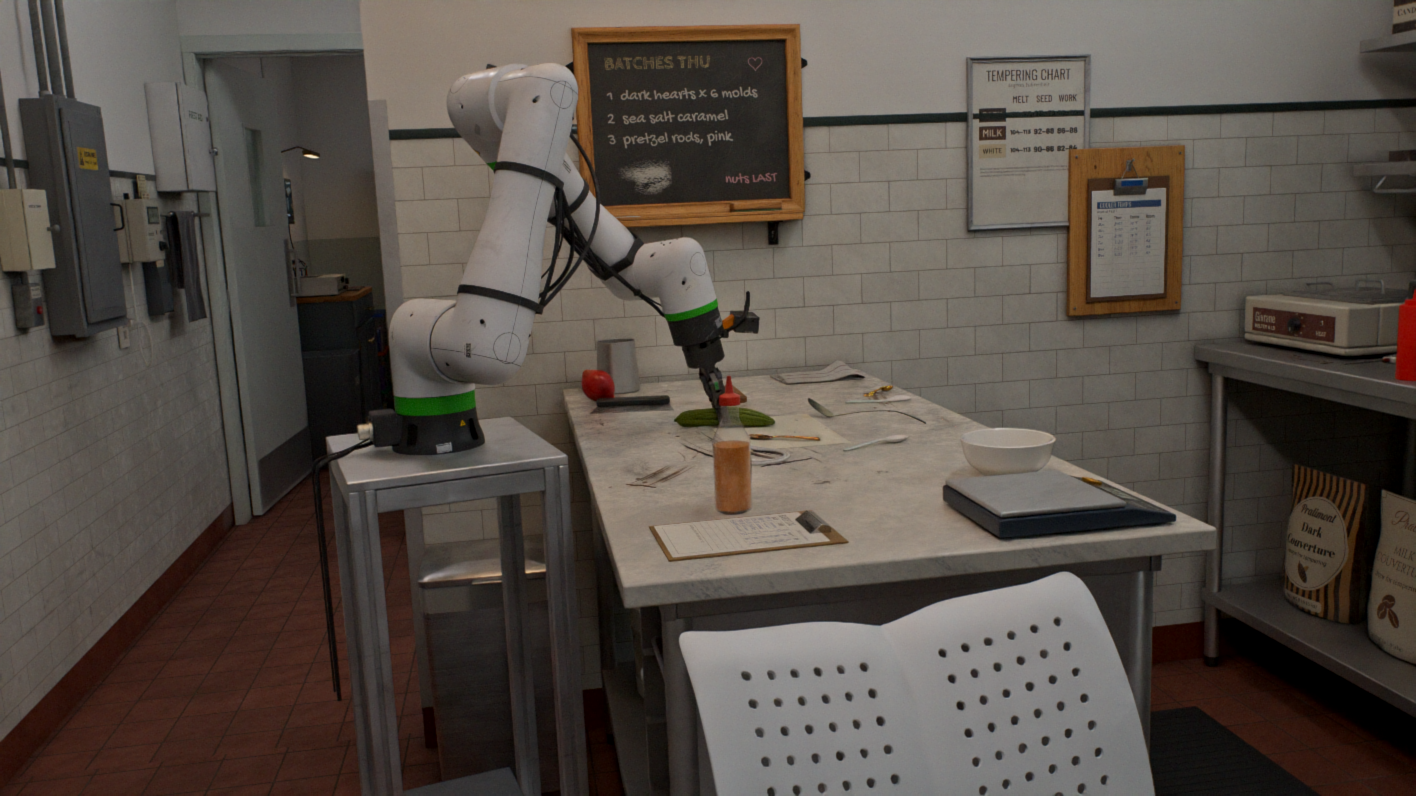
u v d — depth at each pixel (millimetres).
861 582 1343
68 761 2869
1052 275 2946
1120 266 2948
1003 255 2915
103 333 3625
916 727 1077
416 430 1886
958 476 1728
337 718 3050
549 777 2602
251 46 4775
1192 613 3173
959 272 2901
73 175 3194
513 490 1800
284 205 5823
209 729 3017
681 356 2812
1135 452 3066
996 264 2915
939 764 1066
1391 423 3188
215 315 4917
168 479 4180
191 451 4492
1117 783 1087
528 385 2759
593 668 2899
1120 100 2904
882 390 2526
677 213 2734
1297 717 2821
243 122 5236
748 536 1447
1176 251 2976
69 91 3370
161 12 4502
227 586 4211
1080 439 3032
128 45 4070
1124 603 1469
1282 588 3035
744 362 2842
